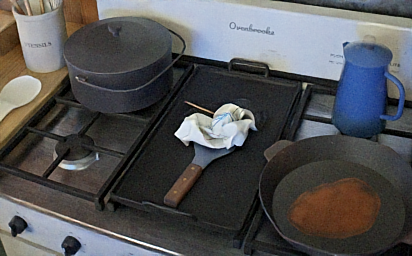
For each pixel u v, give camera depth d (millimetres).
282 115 1296
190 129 1197
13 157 1294
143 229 1074
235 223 1023
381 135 1244
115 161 1259
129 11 1562
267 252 963
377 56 1128
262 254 991
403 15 1302
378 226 960
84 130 1308
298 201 1043
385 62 1119
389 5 1308
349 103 1172
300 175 1104
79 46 1389
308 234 968
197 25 1484
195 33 1498
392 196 1020
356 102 1160
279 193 1067
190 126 1207
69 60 1356
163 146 1240
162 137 1267
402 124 1268
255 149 1202
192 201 1085
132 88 1321
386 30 1256
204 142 1187
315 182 1082
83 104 1385
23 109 1395
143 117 1332
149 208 1071
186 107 1359
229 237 1036
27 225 1211
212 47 1494
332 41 1331
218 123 1212
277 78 1410
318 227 978
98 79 1310
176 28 1518
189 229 1064
